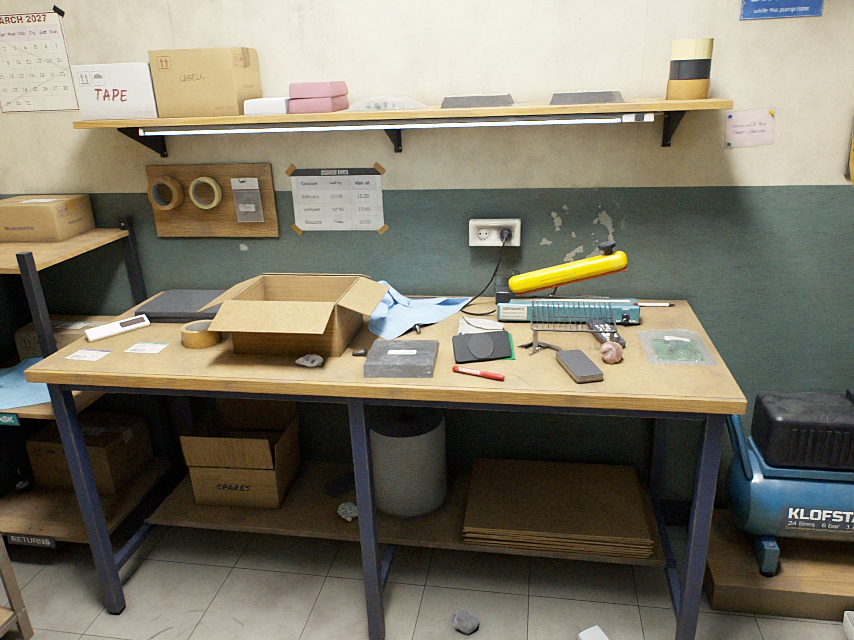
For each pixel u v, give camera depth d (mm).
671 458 2238
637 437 2232
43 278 2411
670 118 1824
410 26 1892
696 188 1916
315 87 1759
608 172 1942
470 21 1861
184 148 2140
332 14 1917
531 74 1883
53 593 2138
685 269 2005
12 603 1895
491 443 2337
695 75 1649
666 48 1801
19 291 2404
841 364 2026
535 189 1996
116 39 2051
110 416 2509
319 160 2078
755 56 1772
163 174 2172
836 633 1867
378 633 1875
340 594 2084
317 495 2248
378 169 2054
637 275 2036
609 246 1794
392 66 1940
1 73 2154
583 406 1482
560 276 1845
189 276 2305
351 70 1964
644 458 2255
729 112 1830
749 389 2105
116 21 2031
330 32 1936
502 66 1889
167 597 2101
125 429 2407
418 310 1996
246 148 2105
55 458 2363
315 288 1922
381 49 1928
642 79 1839
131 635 1961
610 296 2074
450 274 2139
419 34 1896
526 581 2105
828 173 1843
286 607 2041
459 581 2116
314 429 2445
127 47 2054
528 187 1997
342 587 2112
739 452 2030
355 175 2074
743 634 1877
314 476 2356
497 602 2026
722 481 2236
